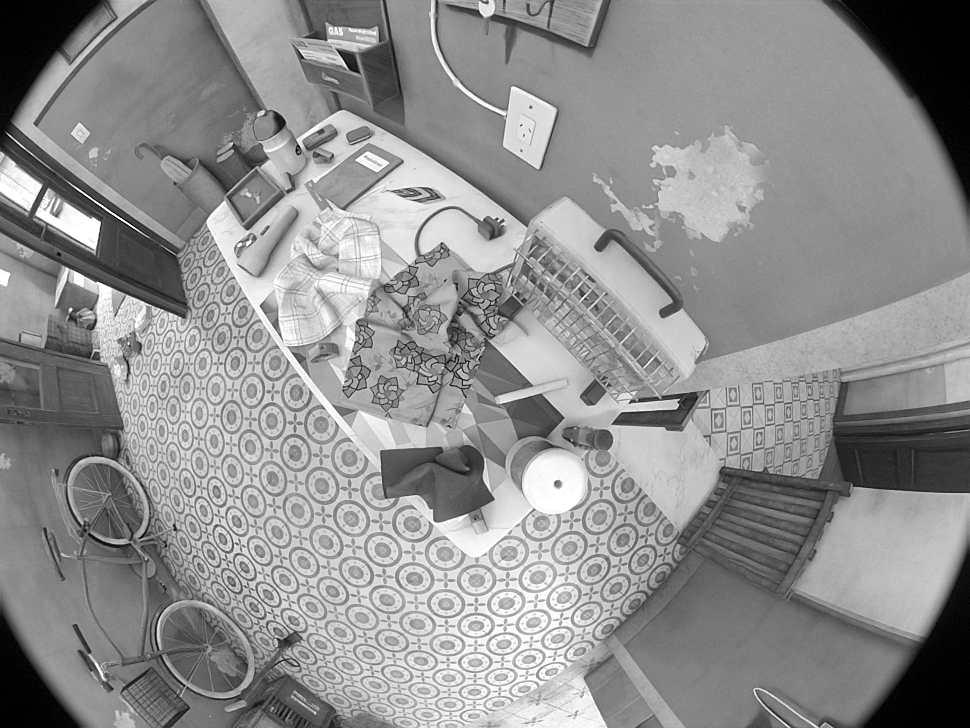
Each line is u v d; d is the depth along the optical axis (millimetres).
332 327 454
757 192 160
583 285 301
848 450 1103
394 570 1146
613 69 170
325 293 453
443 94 355
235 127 1033
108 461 903
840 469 1228
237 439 1202
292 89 995
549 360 471
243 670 906
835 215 97
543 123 291
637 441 1247
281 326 443
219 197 1208
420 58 299
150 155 682
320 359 446
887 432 658
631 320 281
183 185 936
